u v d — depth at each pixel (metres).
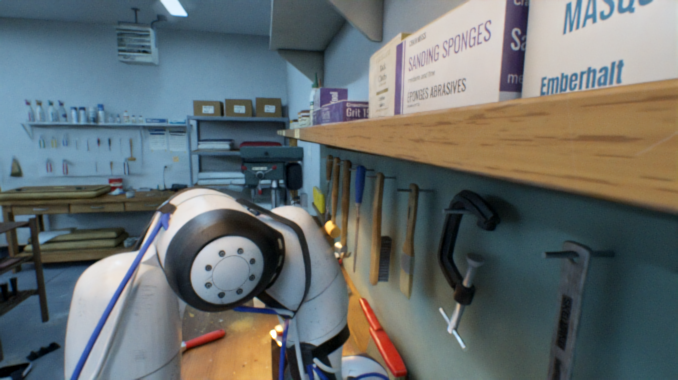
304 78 2.655
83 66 4.240
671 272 0.248
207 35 4.496
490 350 0.454
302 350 0.431
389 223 0.820
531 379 0.384
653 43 0.122
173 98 4.518
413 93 0.294
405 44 0.307
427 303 0.632
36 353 2.420
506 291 0.421
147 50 3.844
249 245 0.323
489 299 0.454
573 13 0.157
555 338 0.300
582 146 0.067
